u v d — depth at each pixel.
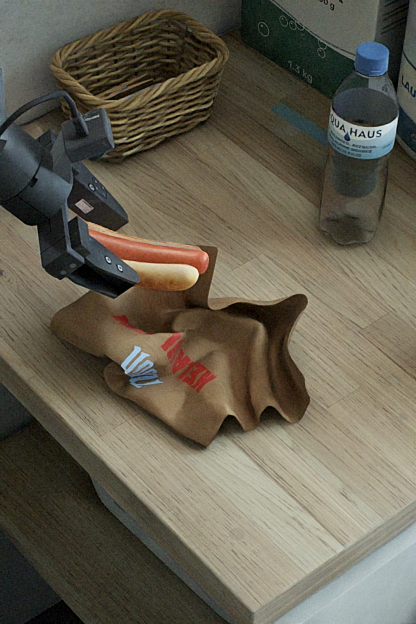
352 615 1.239
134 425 1.261
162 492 1.212
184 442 1.250
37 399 1.287
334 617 1.215
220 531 1.187
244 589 1.149
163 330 1.293
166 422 1.250
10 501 1.757
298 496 1.214
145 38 1.540
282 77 1.604
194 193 1.468
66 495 1.766
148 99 1.438
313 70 1.577
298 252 1.414
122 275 1.206
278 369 1.303
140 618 1.650
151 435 1.254
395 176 1.496
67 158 1.161
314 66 1.572
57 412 1.268
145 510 1.209
